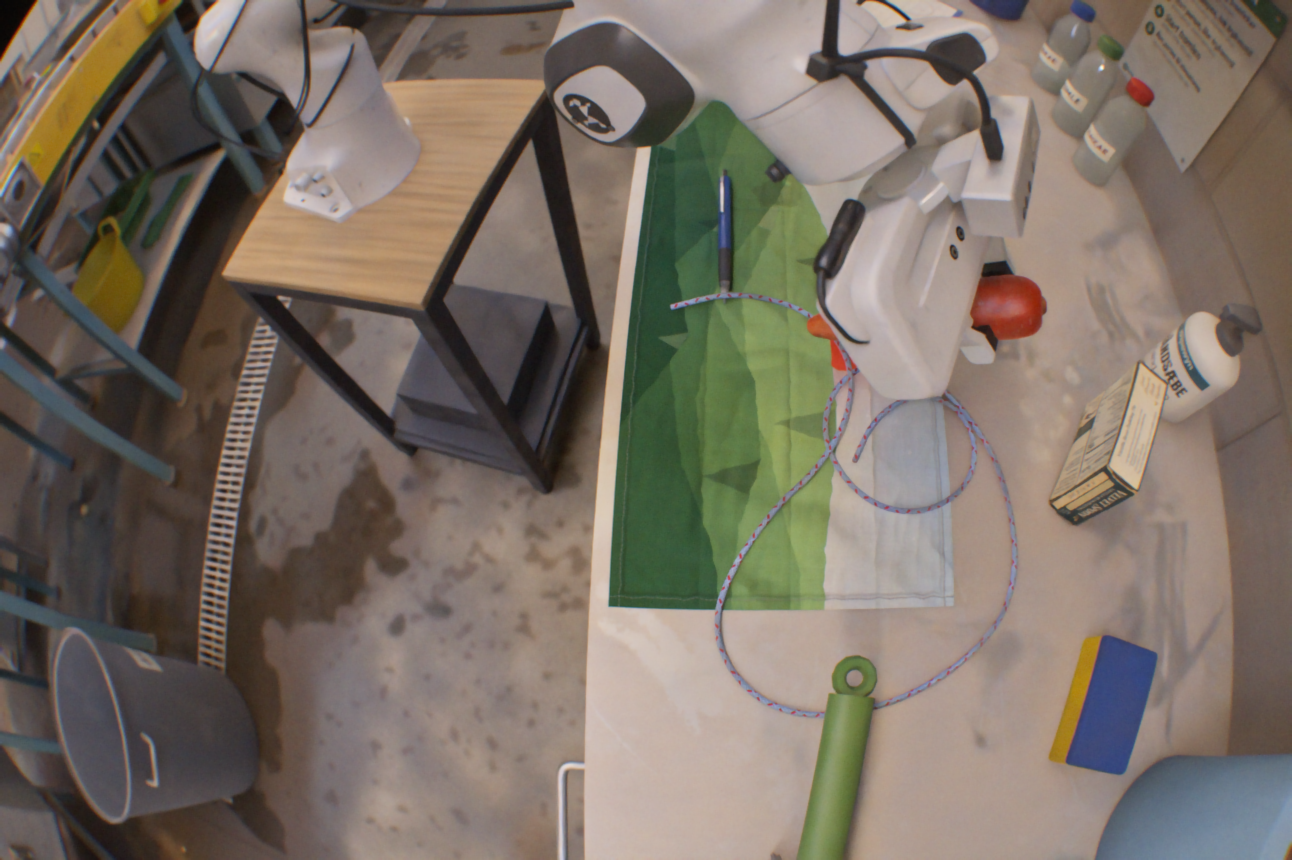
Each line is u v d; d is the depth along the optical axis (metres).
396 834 1.083
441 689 1.205
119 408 1.346
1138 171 0.583
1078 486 0.401
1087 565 0.433
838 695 0.336
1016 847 0.362
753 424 0.453
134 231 1.224
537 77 1.781
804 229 0.510
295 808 1.065
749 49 0.221
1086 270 0.524
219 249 1.545
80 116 0.524
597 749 0.380
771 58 0.223
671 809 0.370
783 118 0.246
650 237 0.500
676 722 0.389
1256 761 0.258
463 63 1.818
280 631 1.205
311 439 1.359
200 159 1.349
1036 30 0.686
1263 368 0.408
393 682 1.199
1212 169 0.437
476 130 0.698
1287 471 0.375
